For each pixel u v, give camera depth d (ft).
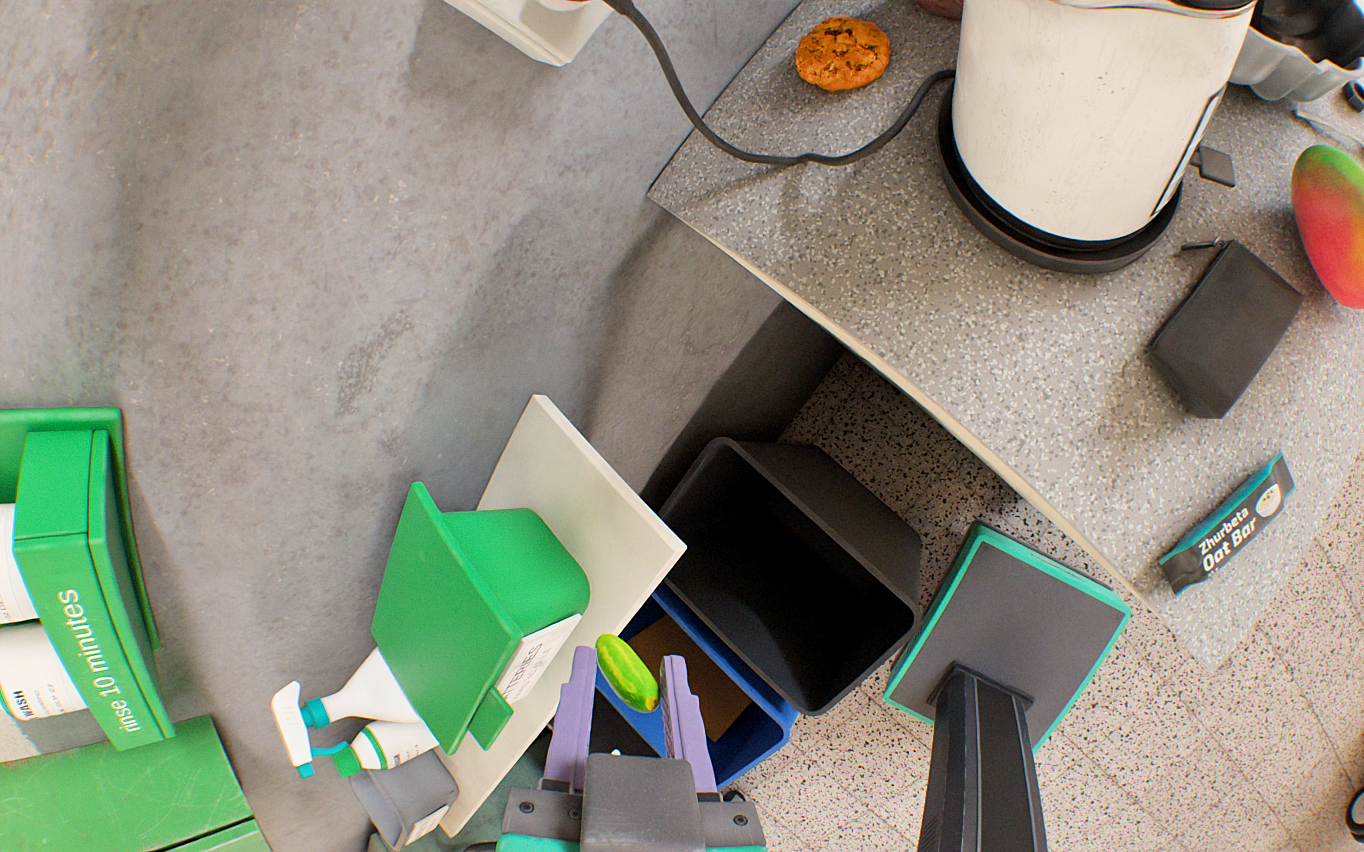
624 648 0.778
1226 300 0.638
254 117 0.408
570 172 1.046
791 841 4.357
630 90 0.978
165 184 0.331
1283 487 0.621
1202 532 0.705
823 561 4.115
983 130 0.666
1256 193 0.609
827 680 2.675
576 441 1.453
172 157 0.316
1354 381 0.514
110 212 0.255
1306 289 0.573
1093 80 0.382
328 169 0.593
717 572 3.035
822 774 4.202
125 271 0.335
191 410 0.592
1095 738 3.128
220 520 0.769
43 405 0.238
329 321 0.799
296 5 0.326
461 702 1.118
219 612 0.860
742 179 1.155
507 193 0.958
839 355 3.967
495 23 0.561
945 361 0.984
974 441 1.319
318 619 1.266
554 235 1.155
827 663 2.872
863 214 1.038
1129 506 0.824
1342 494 2.037
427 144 0.723
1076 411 0.871
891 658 3.926
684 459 2.960
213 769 0.783
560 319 1.396
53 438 0.259
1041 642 2.724
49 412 0.249
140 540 0.554
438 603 1.118
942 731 2.399
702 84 1.109
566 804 0.394
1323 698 1.947
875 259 1.034
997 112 0.586
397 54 0.538
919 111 0.960
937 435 3.735
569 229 1.179
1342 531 2.025
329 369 0.866
